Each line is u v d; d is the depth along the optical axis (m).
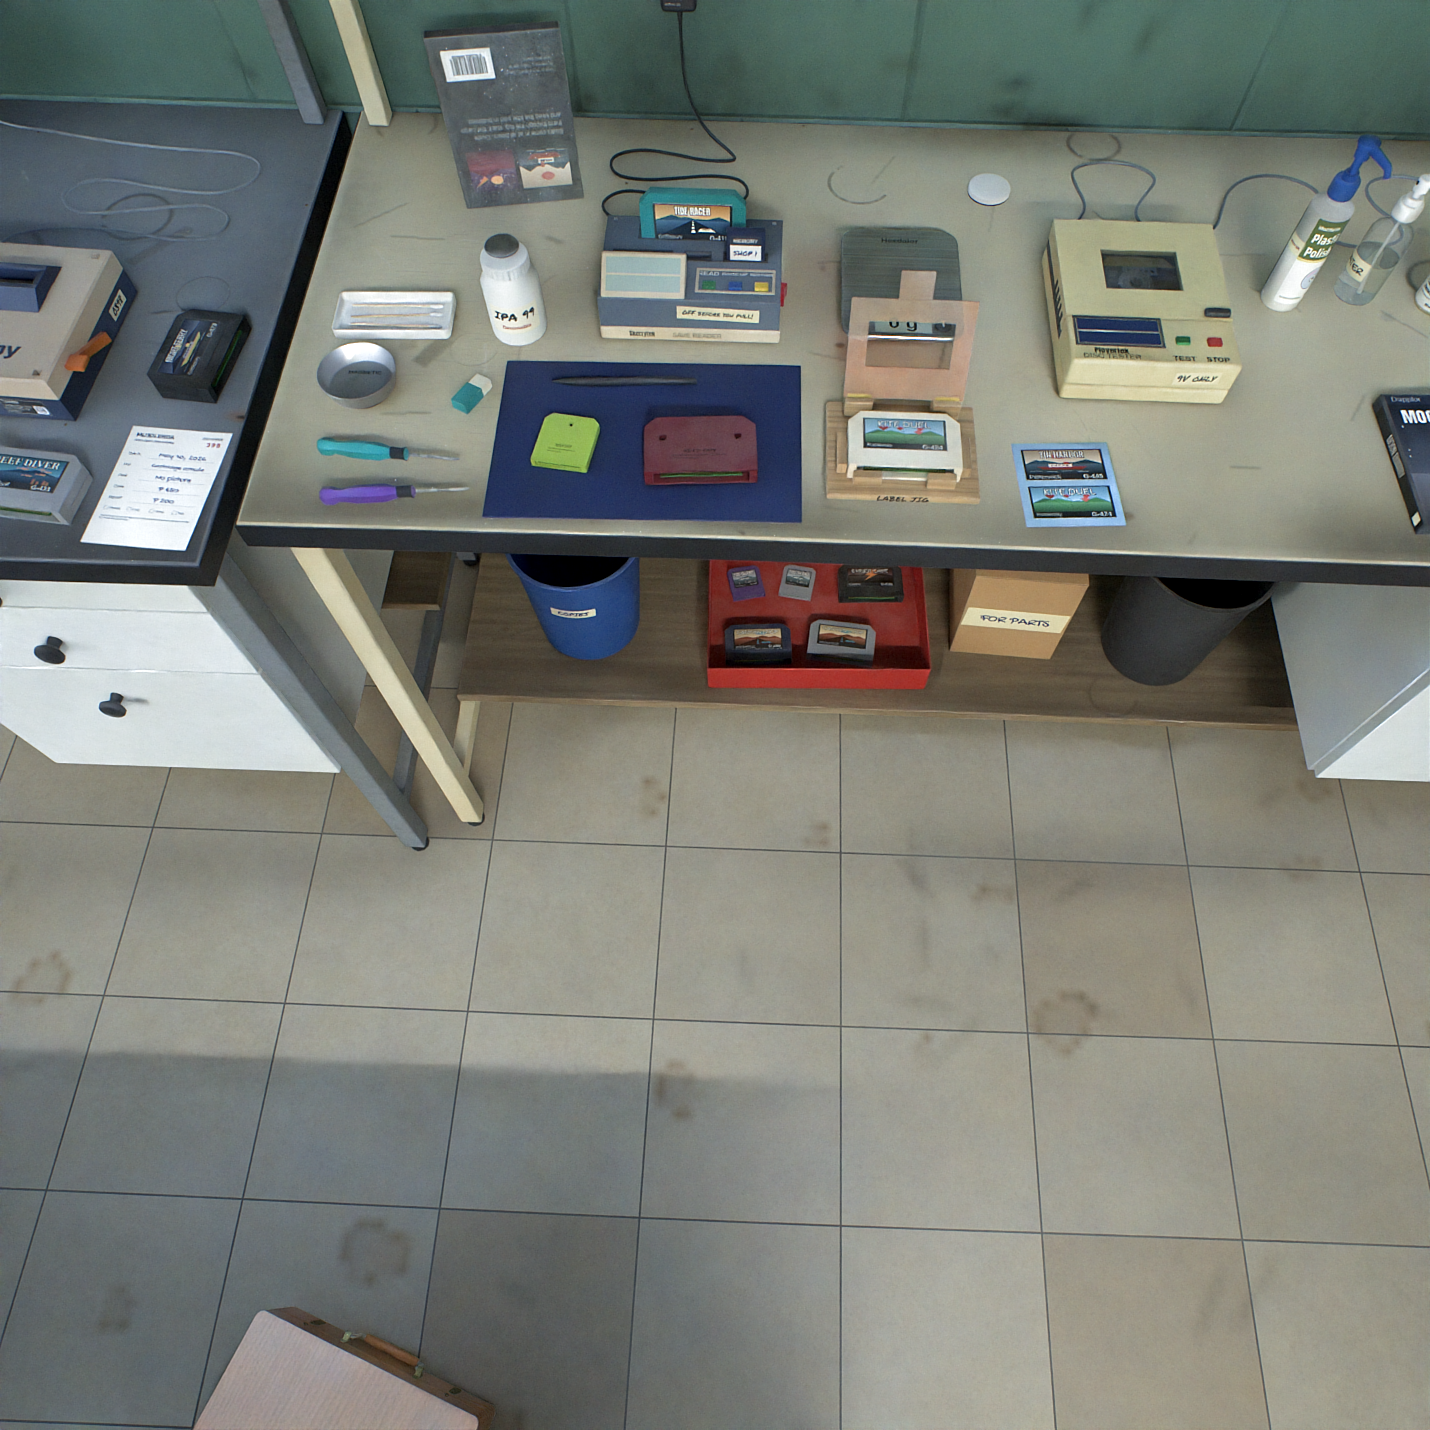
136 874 1.646
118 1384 1.350
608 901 1.631
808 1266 1.414
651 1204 1.446
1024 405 0.996
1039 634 1.569
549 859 1.659
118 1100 1.500
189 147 1.145
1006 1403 1.346
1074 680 1.615
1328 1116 1.498
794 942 1.604
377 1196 1.448
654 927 1.613
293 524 0.932
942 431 0.946
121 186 1.123
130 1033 1.541
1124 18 1.067
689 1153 1.475
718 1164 1.469
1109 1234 1.432
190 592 0.998
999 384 1.007
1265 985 1.579
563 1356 1.367
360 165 1.140
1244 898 1.637
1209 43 1.086
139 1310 1.387
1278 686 1.613
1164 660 1.528
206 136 1.159
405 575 1.693
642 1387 1.352
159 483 0.951
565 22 1.092
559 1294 1.398
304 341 1.027
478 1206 1.444
